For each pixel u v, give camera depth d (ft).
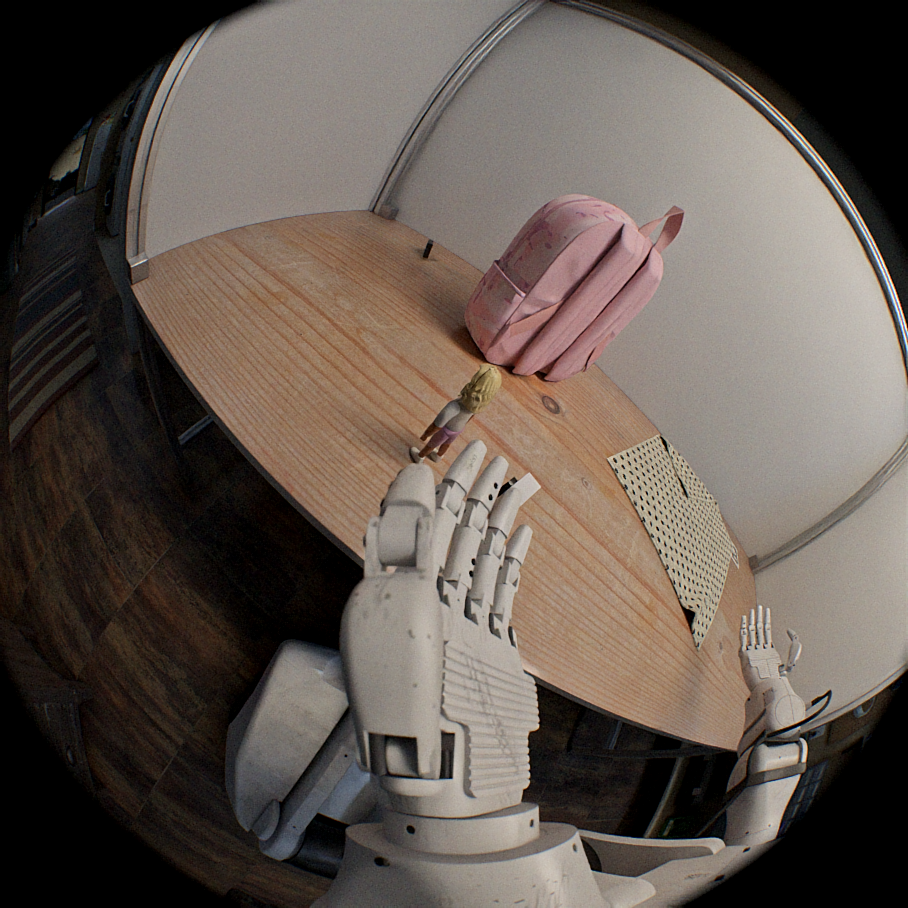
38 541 0.963
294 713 1.294
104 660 1.108
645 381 2.350
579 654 0.994
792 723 0.306
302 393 1.033
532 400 1.674
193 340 0.893
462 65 1.021
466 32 0.608
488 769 0.219
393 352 1.361
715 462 2.358
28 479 1.020
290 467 0.885
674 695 1.068
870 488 1.048
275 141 0.969
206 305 0.993
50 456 1.423
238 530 2.735
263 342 1.055
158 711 1.243
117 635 1.384
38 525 1.028
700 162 0.977
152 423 2.625
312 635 2.214
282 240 1.480
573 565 1.208
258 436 0.877
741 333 1.643
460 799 0.178
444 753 0.217
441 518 0.459
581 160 1.470
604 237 1.035
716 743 0.972
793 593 1.781
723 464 2.317
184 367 0.829
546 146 1.495
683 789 2.008
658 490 1.901
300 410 0.997
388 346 1.367
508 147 1.612
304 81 0.622
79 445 1.829
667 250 1.629
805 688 0.860
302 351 1.126
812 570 1.656
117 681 1.094
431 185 2.073
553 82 0.999
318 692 1.445
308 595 2.785
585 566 1.236
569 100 1.096
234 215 1.257
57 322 1.682
